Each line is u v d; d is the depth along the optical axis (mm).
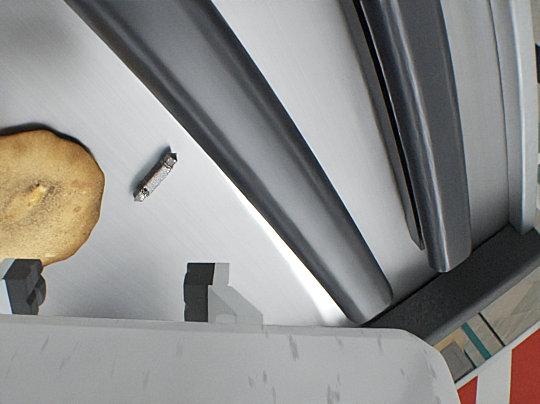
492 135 378
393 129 307
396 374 131
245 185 256
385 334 145
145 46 175
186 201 302
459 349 2584
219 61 193
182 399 122
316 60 263
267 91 220
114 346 135
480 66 313
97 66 214
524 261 476
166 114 251
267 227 350
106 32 167
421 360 134
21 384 121
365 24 238
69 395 120
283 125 235
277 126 233
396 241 431
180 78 192
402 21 211
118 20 162
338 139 316
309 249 312
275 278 396
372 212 387
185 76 192
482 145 382
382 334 145
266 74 258
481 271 490
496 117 363
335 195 294
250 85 210
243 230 342
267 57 250
